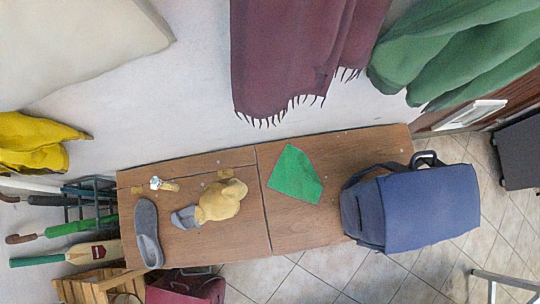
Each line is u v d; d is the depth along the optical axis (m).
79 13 0.107
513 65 0.210
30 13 0.077
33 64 0.111
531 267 1.178
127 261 0.799
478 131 1.377
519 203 1.280
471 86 0.319
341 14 0.227
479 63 0.235
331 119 0.776
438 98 0.420
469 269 1.211
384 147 0.874
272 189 0.847
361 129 0.885
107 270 0.941
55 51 0.118
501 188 1.303
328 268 1.237
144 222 0.763
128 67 0.323
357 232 0.650
